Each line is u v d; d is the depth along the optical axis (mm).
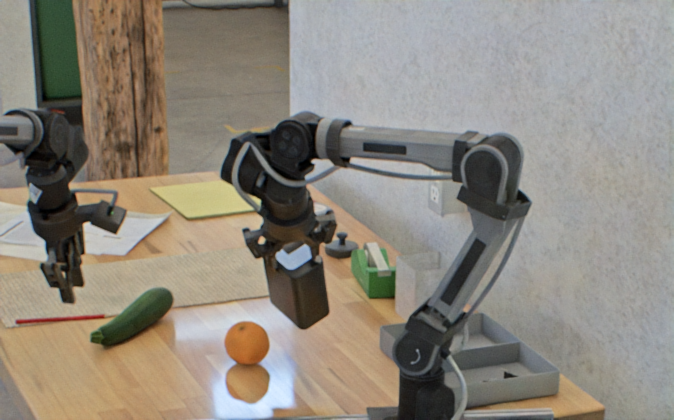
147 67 5268
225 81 8224
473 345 2674
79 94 7268
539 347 2823
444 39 2983
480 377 2552
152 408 2401
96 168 5398
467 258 2174
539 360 2551
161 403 2419
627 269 2520
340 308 2813
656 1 2341
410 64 3133
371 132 2159
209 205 3296
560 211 2684
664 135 2372
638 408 2551
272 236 2342
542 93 2681
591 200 2588
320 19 3517
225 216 3257
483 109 2882
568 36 2579
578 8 2539
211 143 7148
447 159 2130
